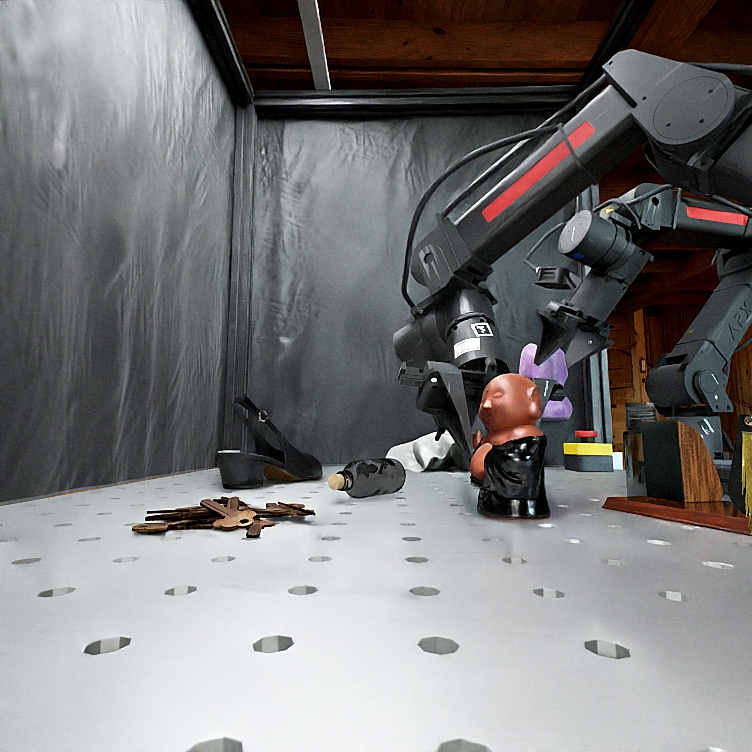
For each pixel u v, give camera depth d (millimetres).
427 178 1162
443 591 193
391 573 218
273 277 1132
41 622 164
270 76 2127
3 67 466
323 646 143
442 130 1174
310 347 1107
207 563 237
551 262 1126
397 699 114
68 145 547
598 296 666
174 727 104
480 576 215
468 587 199
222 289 1059
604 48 998
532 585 202
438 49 2037
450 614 168
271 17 2038
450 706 112
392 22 2048
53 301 518
